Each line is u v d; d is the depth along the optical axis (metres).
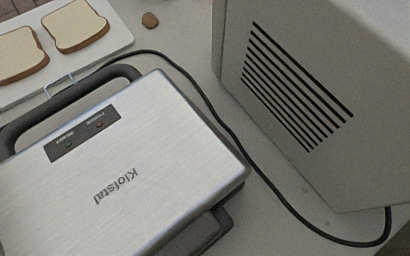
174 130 0.312
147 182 0.283
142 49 0.480
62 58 0.468
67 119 0.429
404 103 0.176
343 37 0.187
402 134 0.191
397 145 0.201
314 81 0.239
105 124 0.320
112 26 0.499
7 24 0.503
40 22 0.504
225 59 0.372
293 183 0.384
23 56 0.455
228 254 0.346
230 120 0.426
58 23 0.486
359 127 0.224
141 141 0.307
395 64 0.166
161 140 0.306
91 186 0.285
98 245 0.256
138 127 0.317
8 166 0.303
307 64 0.235
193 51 0.485
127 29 0.495
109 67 0.381
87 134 0.315
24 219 0.273
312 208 0.369
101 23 0.485
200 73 0.465
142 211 0.269
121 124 0.320
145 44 0.493
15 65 0.447
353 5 0.173
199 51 0.485
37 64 0.448
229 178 0.281
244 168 0.286
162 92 0.339
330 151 0.281
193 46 0.490
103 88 0.453
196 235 0.266
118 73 0.382
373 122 0.208
